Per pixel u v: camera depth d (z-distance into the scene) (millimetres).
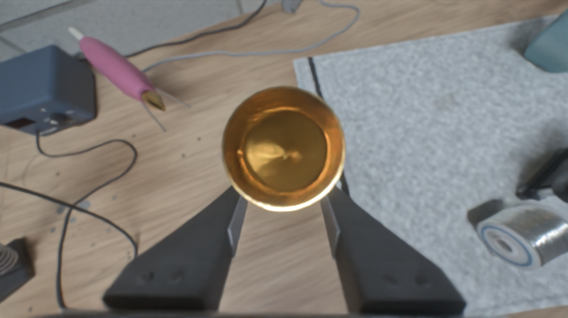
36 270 287
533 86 310
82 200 316
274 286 256
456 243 251
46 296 275
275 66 368
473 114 304
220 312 69
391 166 289
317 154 148
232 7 404
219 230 93
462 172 278
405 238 258
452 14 373
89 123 362
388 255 81
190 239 88
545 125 290
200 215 103
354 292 74
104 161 334
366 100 326
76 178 329
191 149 328
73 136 356
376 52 355
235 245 106
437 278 72
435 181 277
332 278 254
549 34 278
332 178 110
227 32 406
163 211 299
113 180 319
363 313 70
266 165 157
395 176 284
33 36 334
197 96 361
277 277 259
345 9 399
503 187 267
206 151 325
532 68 320
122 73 232
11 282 273
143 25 377
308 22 396
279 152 171
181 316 59
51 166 340
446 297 66
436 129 301
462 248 249
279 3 420
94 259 285
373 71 343
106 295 67
